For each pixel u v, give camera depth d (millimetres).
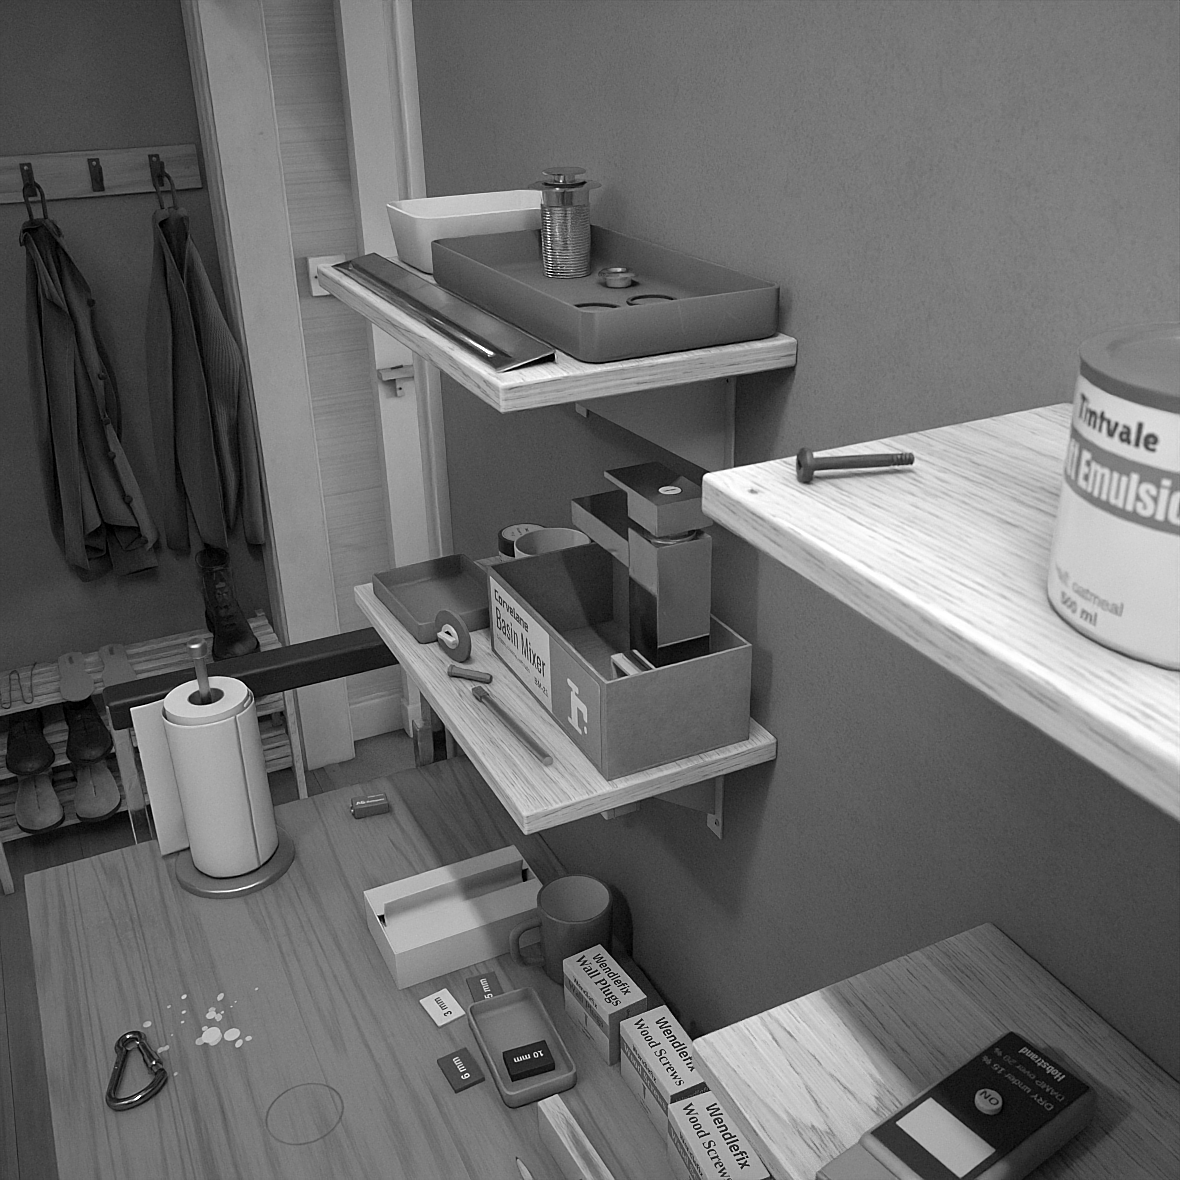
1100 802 680
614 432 1140
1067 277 625
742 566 980
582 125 1070
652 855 1267
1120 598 391
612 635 1141
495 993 1327
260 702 3010
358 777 3216
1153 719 363
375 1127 1179
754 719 1014
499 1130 1173
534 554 1223
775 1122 651
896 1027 708
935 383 731
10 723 2820
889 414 775
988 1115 619
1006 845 760
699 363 818
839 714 898
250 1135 1174
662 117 947
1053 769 709
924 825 832
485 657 1115
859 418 804
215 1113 1198
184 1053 1267
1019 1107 623
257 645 2894
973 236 678
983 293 680
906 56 696
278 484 2913
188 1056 1263
